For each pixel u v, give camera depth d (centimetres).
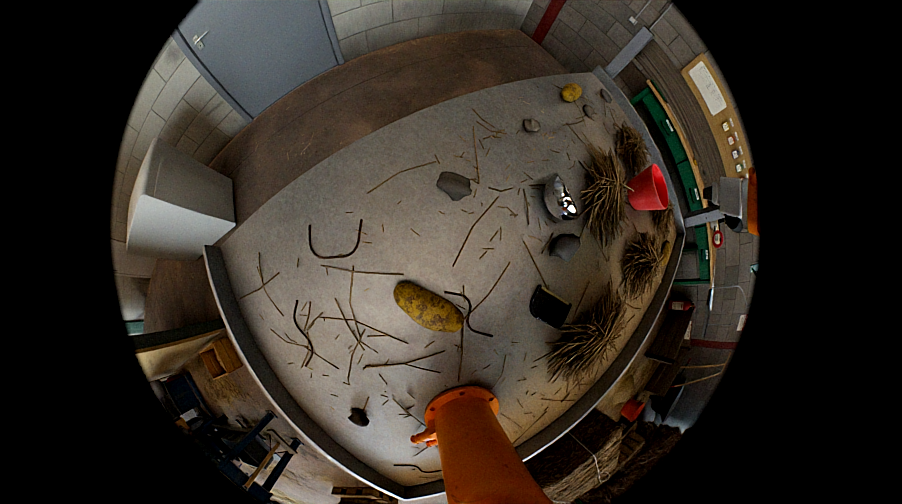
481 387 24.4
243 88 77.3
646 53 18.9
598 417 26.9
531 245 29.0
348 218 27.1
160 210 28.3
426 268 27.1
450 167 29.6
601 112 37.5
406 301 23.1
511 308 27.2
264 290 23.8
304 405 20.9
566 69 151.4
